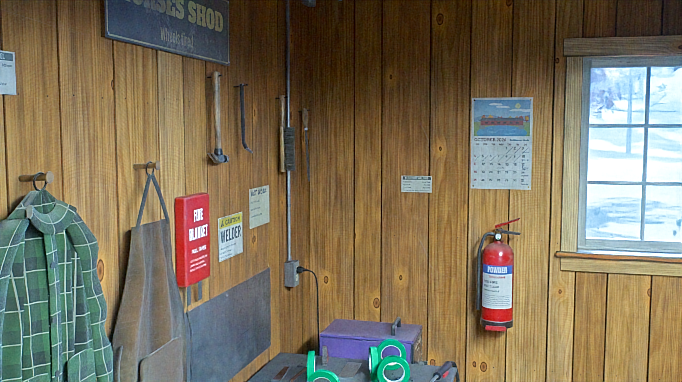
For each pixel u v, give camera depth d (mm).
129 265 1975
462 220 3492
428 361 3598
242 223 2846
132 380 1960
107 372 1825
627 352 3350
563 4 3286
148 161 2142
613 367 3372
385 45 3512
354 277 3660
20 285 1509
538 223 3401
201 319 2509
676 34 3177
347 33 3555
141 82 2094
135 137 2070
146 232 2048
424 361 3280
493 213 3451
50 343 1656
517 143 3392
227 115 2683
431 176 3508
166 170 2249
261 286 3059
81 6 1810
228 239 2711
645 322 3318
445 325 3560
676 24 3173
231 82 2711
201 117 2475
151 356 2027
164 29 2189
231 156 2727
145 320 2047
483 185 3450
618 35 3238
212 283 2593
